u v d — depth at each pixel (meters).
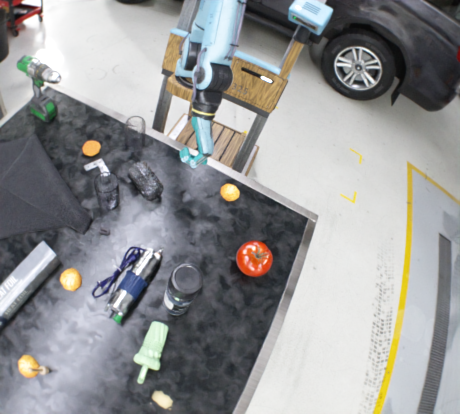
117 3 3.012
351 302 1.765
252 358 0.693
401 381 1.536
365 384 1.488
